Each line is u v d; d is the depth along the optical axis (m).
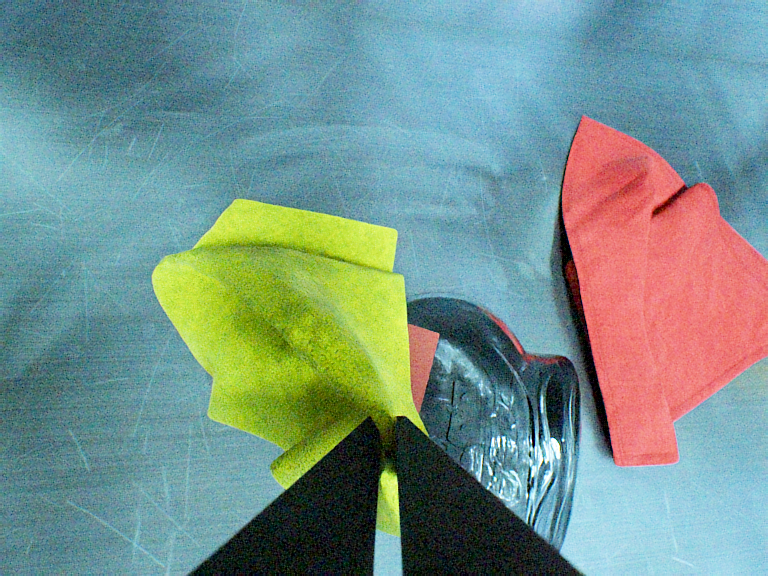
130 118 0.209
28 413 0.154
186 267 0.148
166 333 0.173
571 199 0.235
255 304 0.104
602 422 0.192
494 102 0.259
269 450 0.163
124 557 0.143
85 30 0.225
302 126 0.226
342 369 0.089
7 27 0.216
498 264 0.215
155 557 0.144
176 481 0.154
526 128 0.256
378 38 0.263
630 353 0.195
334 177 0.217
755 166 0.281
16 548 0.139
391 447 0.076
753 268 0.242
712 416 0.203
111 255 0.181
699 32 0.291
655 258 0.219
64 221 0.183
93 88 0.212
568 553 0.168
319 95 0.236
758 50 0.311
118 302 0.174
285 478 0.100
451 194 0.226
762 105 0.309
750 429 0.204
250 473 0.159
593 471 0.183
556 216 0.234
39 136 0.196
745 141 0.289
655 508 0.181
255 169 0.210
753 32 0.292
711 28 0.287
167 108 0.215
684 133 0.281
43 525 0.142
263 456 0.162
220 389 0.143
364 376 0.089
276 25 0.251
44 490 0.146
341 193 0.214
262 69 0.236
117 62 0.220
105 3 0.234
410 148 0.234
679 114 0.287
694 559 0.176
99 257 0.180
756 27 0.287
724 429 0.202
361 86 0.245
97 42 0.223
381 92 0.246
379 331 0.140
